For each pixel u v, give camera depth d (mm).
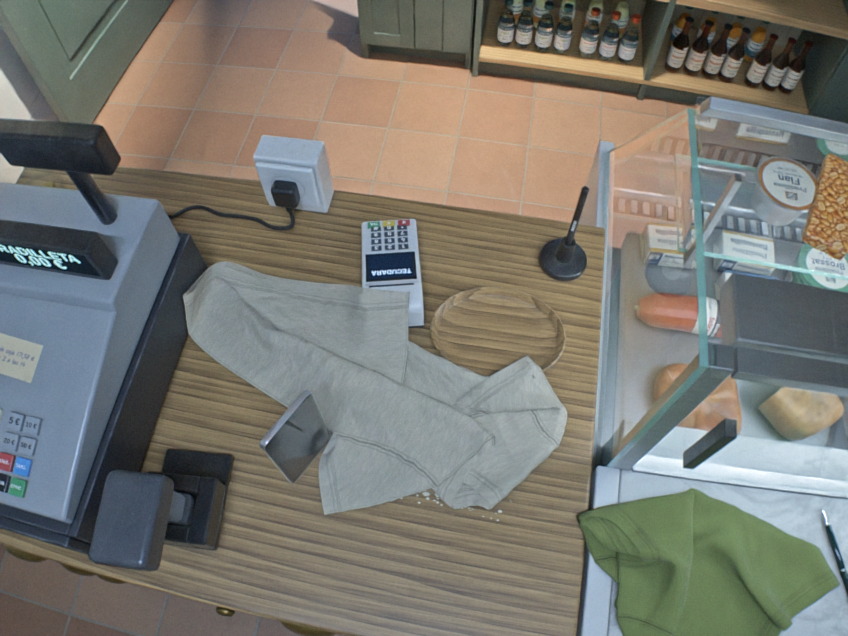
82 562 743
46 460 662
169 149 2246
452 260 940
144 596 1549
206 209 985
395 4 2192
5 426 674
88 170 639
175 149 2246
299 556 750
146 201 755
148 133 2288
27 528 671
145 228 741
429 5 2163
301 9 2605
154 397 808
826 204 558
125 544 589
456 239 957
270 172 900
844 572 713
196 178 1021
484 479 788
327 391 836
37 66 1948
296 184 906
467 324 885
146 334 773
